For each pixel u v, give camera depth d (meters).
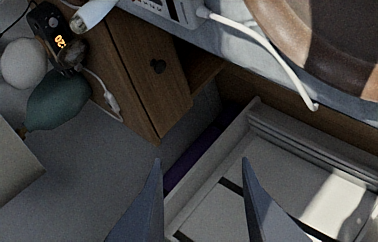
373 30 0.368
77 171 1.309
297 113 1.675
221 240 1.422
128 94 0.908
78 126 1.269
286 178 1.604
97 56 0.876
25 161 0.852
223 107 1.973
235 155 1.670
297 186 1.581
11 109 1.017
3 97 0.984
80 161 1.312
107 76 0.918
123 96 0.938
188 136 1.827
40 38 0.855
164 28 0.572
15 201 1.085
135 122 1.010
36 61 0.822
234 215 1.492
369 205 1.529
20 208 1.107
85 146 1.317
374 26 0.365
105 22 0.795
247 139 1.723
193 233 1.434
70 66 0.822
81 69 0.908
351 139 1.602
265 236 0.196
